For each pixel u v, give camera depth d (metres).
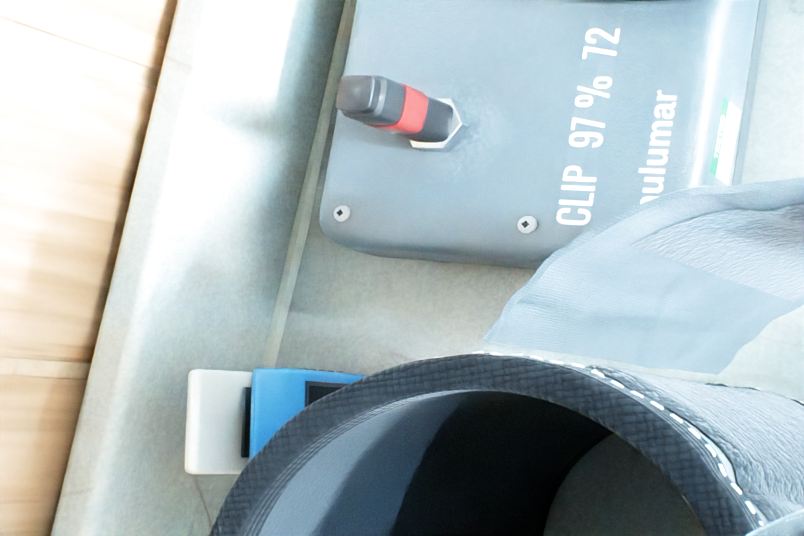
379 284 0.401
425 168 0.359
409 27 0.370
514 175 0.345
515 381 0.224
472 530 0.324
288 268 0.416
